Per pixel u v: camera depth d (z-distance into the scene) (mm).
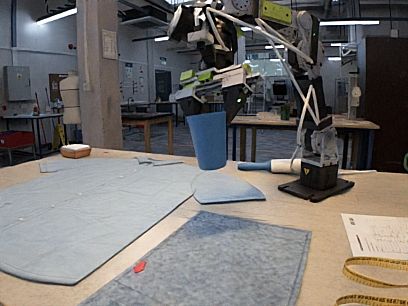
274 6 532
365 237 428
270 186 743
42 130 6166
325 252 404
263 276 357
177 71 12267
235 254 418
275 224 520
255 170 907
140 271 382
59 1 6233
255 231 489
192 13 544
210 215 569
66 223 540
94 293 331
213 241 463
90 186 778
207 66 494
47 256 415
